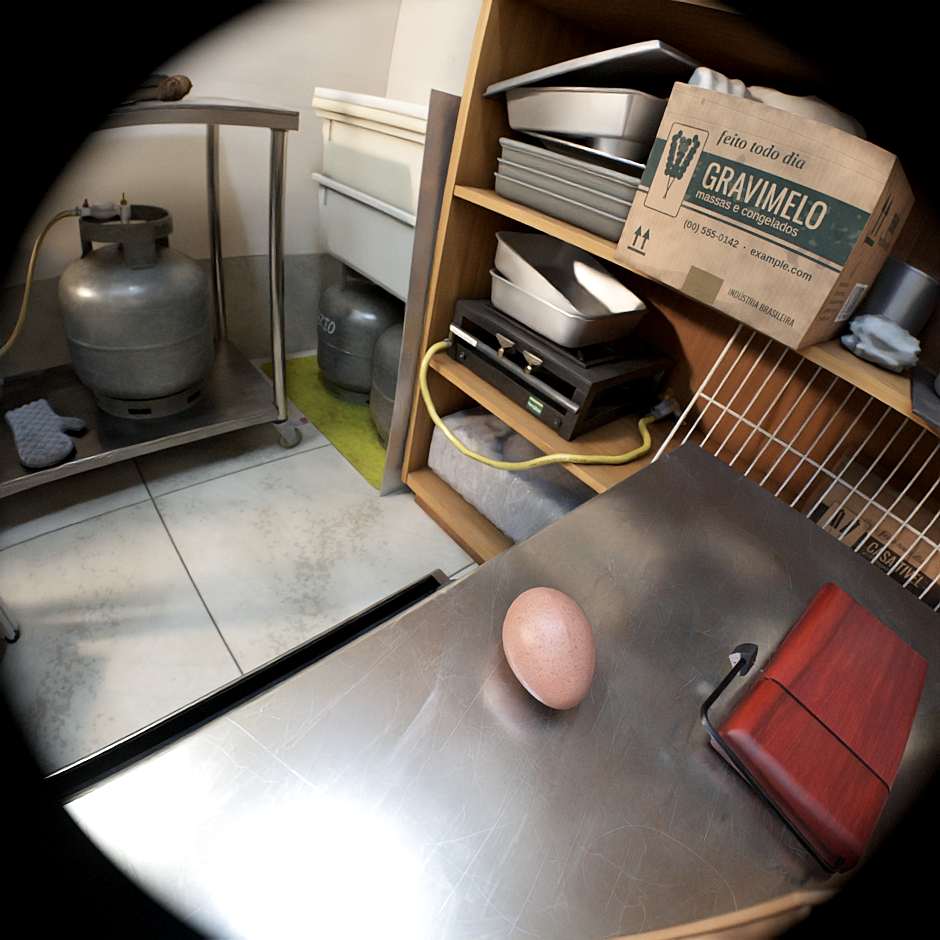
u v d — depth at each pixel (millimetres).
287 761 237
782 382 996
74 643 858
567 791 260
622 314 982
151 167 1216
